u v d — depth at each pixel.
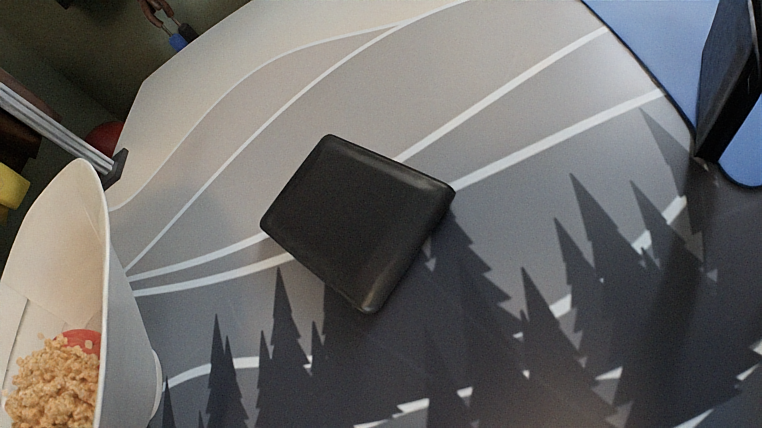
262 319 0.227
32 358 0.151
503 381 0.158
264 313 0.229
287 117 0.317
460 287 0.189
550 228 0.184
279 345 0.213
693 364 0.123
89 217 0.199
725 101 0.118
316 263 0.210
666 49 0.198
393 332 0.191
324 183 0.234
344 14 0.376
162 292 0.281
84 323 0.244
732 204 0.144
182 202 0.327
